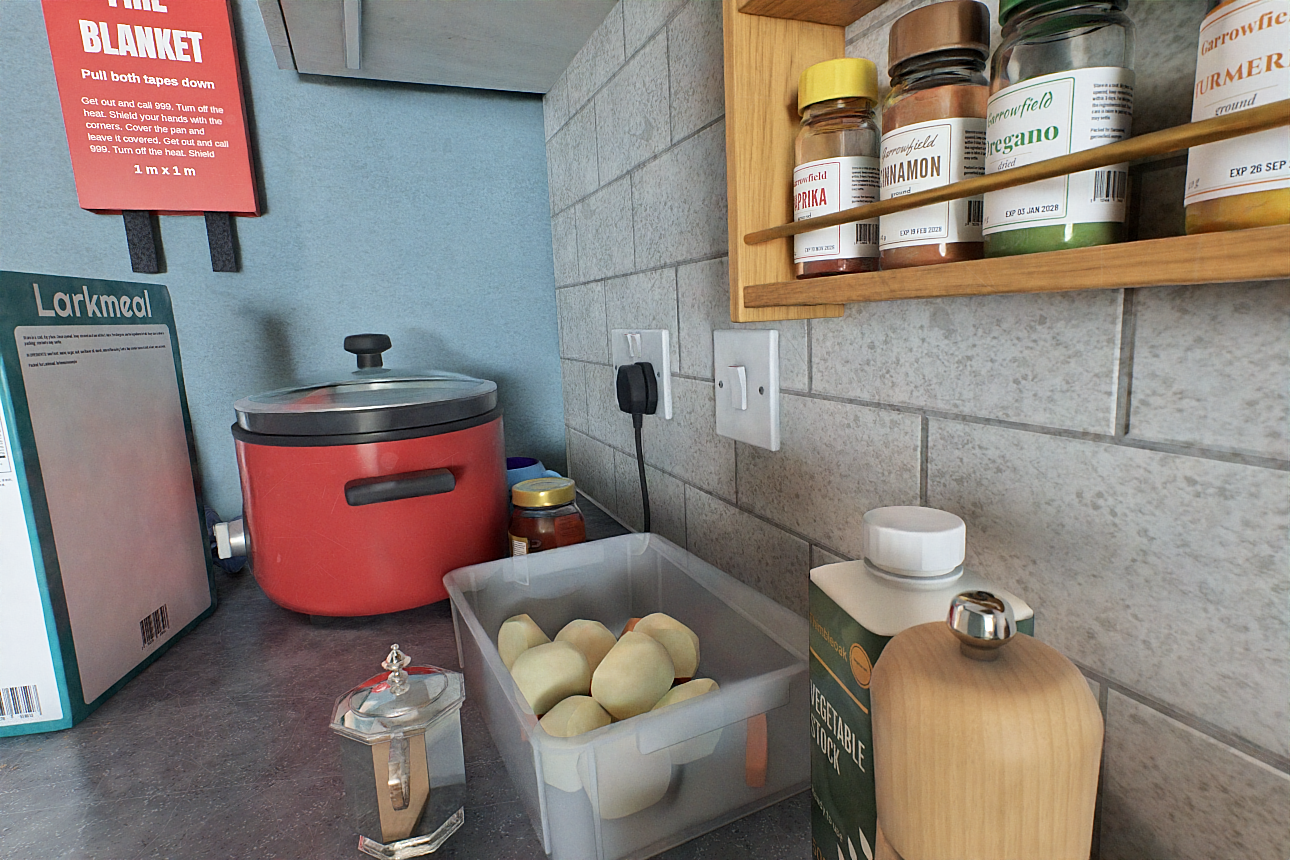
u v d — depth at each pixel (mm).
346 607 561
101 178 777
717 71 517
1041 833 141
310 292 909
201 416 881
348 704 328
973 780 141
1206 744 251
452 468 580
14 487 421
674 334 636
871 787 243
